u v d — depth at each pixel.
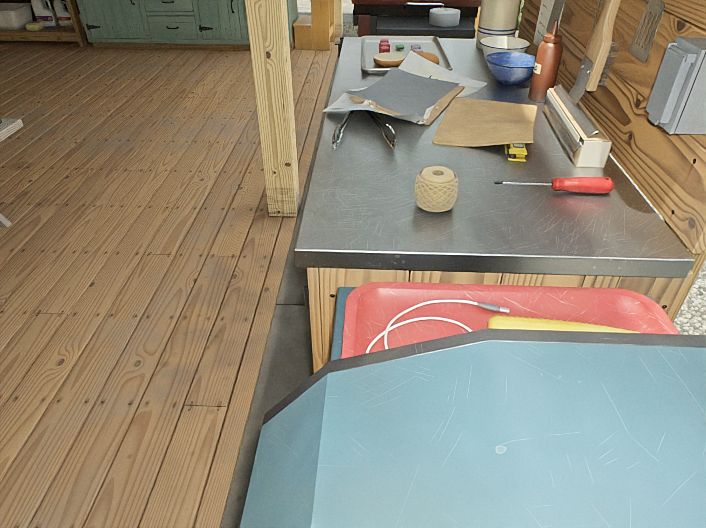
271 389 1.721
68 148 3.227
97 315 2.008
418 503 0.252
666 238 0.837
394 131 1.183
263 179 2.908
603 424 0.269
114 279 2.187
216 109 3.772
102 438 1.571
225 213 2.618
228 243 2.403
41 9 5.167
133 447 1.546
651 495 0.238
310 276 0.860
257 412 1.648
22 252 2.340
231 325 1.966
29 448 1.542
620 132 1.045
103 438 1.571
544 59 1.276
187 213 2.614
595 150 1.017
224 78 4.347
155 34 4.931
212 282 2.172
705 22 0.784
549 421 0.270
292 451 0.321
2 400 1.682
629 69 1.015
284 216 2.594
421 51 1.675
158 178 2.914
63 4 5.203
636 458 0.253
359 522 0.254
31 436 1.575
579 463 0.251
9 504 1.405
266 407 1.663
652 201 0.918
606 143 1.007
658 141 0.904
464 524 0.237
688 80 0.729
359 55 1.680
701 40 0.746
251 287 2.147
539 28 1.584
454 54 1.693
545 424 0.269
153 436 1.577
